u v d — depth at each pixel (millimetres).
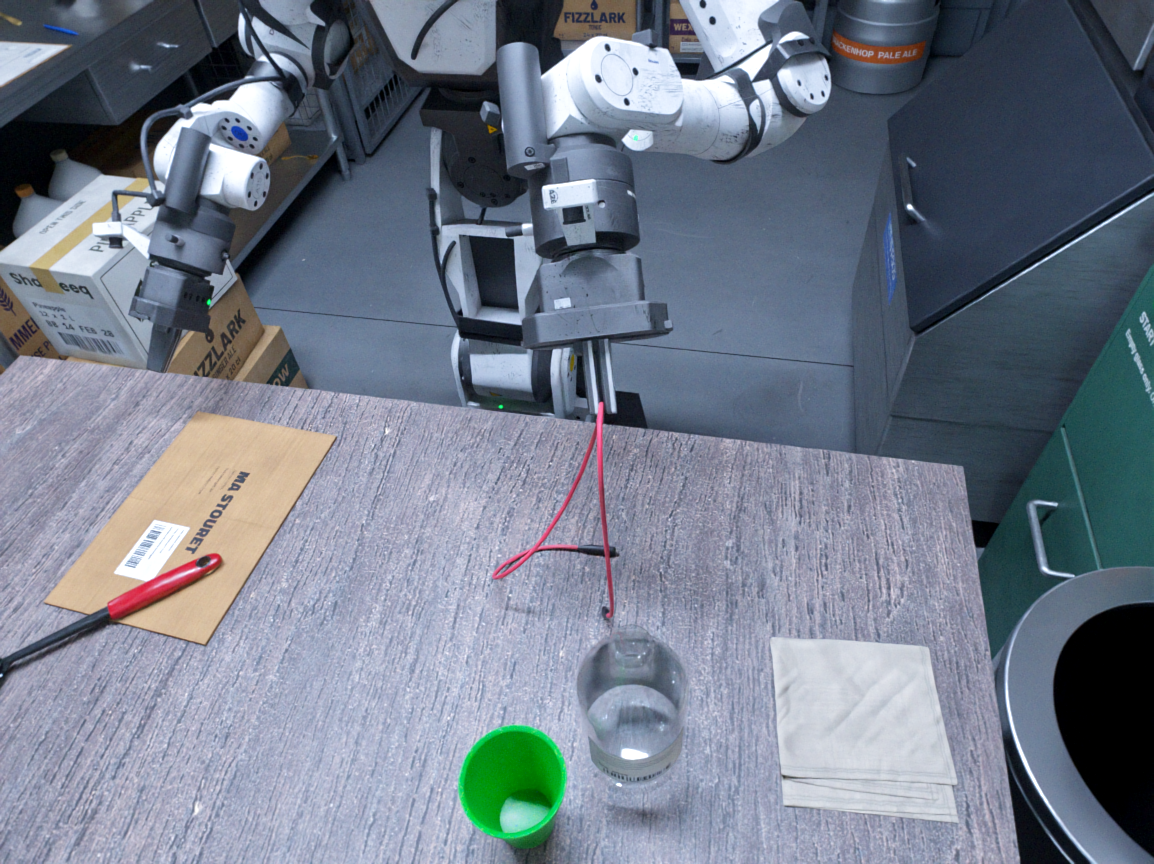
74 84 1795
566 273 618
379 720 738
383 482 937
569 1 3244
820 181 2775
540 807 670
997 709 710
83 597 846
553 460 945
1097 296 1184
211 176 929
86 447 1006
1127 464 1077
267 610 826
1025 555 1382
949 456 1501
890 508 868
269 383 1984
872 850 638
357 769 708
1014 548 1436
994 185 1319
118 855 669
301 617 818
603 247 618
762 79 748
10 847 678
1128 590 813
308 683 768
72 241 1527
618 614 799
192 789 704
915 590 797
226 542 885
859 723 705
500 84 604
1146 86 1146
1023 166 1281
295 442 985
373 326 2368
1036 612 803
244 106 984
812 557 831
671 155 2960
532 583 830
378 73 3348
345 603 827
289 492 930
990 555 1556
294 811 686
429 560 857
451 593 827
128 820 689
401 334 2335
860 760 683
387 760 712
